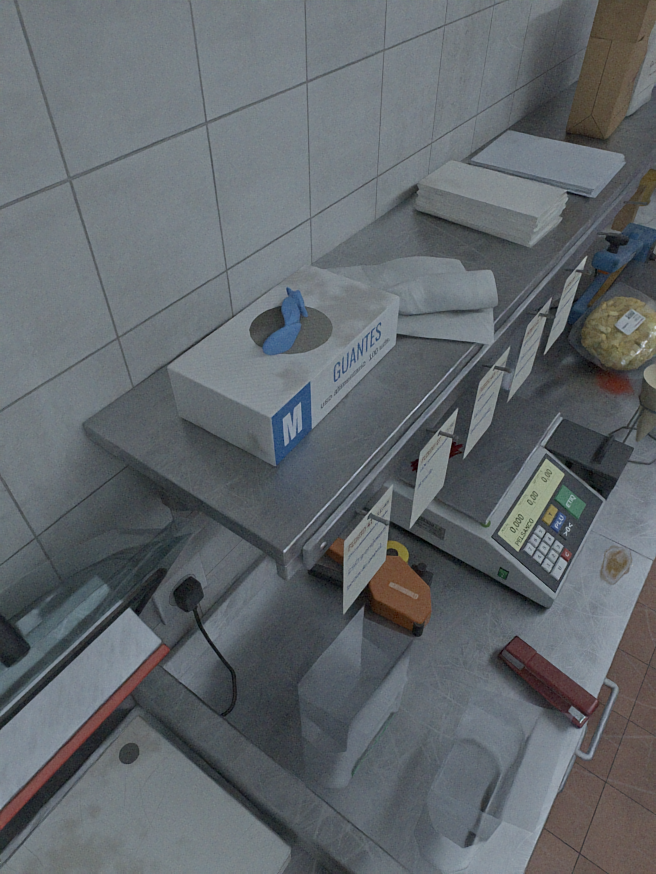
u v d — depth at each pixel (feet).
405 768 2.837
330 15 2.065
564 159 3.263
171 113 1.712
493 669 3.165
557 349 5.054
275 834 1.995
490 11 2.945
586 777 5.478
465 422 3.877
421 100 2.771
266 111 2.009
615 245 4.776
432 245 2.699
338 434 1.877
